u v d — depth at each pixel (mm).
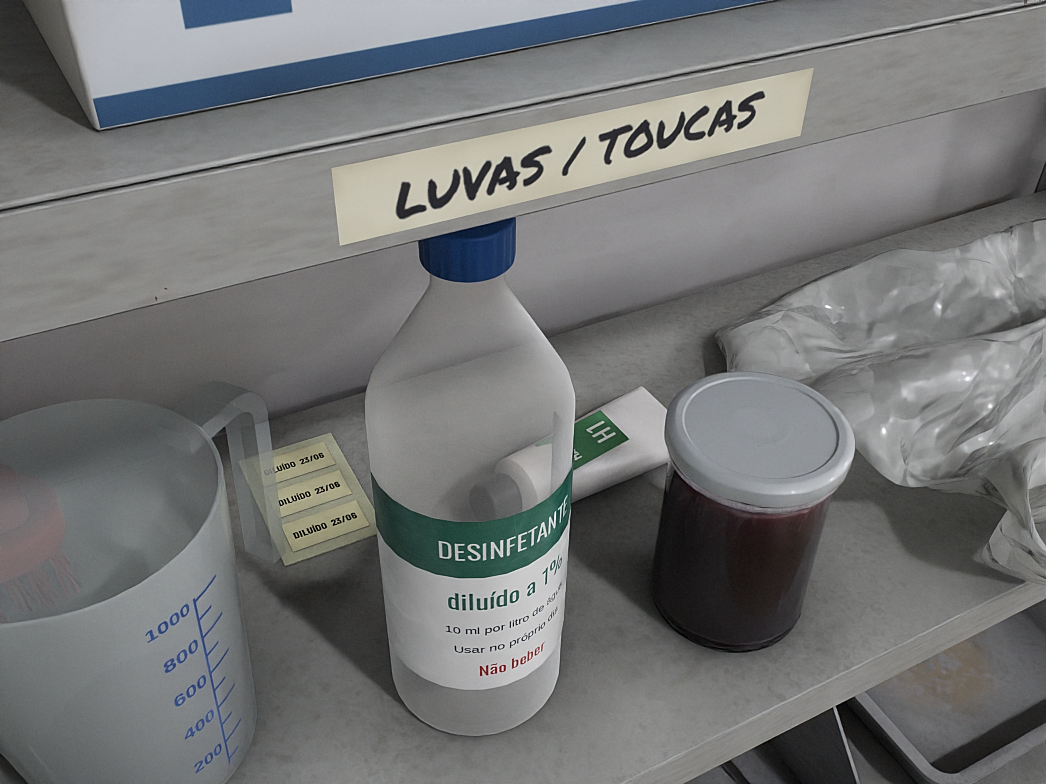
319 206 223
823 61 269
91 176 200
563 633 524
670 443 463
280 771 462
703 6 275
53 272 204
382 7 230
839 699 526
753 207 782
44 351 577
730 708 492
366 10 229
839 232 848
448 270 346
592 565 560
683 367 699
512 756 470
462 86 238
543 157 244
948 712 883
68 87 233
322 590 543
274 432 639
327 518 581
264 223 219
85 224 201
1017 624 958
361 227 231
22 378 580
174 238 212
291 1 219
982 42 294
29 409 593
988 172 897
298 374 669
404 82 239
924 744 859
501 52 253
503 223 345
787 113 273
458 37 244
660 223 746
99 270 208
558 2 252
